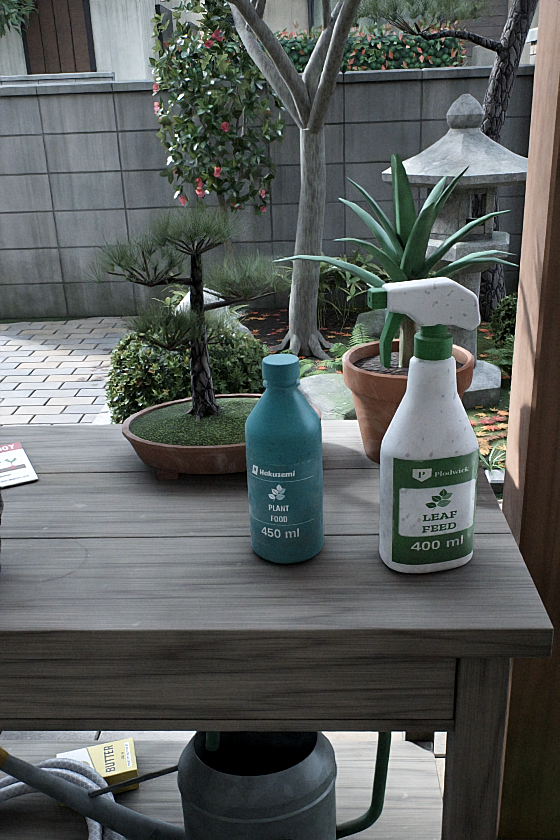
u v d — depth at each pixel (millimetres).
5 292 4648
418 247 856
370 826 1076
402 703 721
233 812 901
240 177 3998
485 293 4108
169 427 943
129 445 1029
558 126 787
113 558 776
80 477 947
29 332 4415
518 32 3601
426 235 843
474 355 3102
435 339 664
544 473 925
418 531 710
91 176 4385
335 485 903
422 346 668
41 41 10500
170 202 4419
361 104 4192
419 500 699
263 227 4450
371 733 1560
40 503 888
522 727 1064
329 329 4143
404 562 724
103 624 678
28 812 1118
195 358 951
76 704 737
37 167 4379
